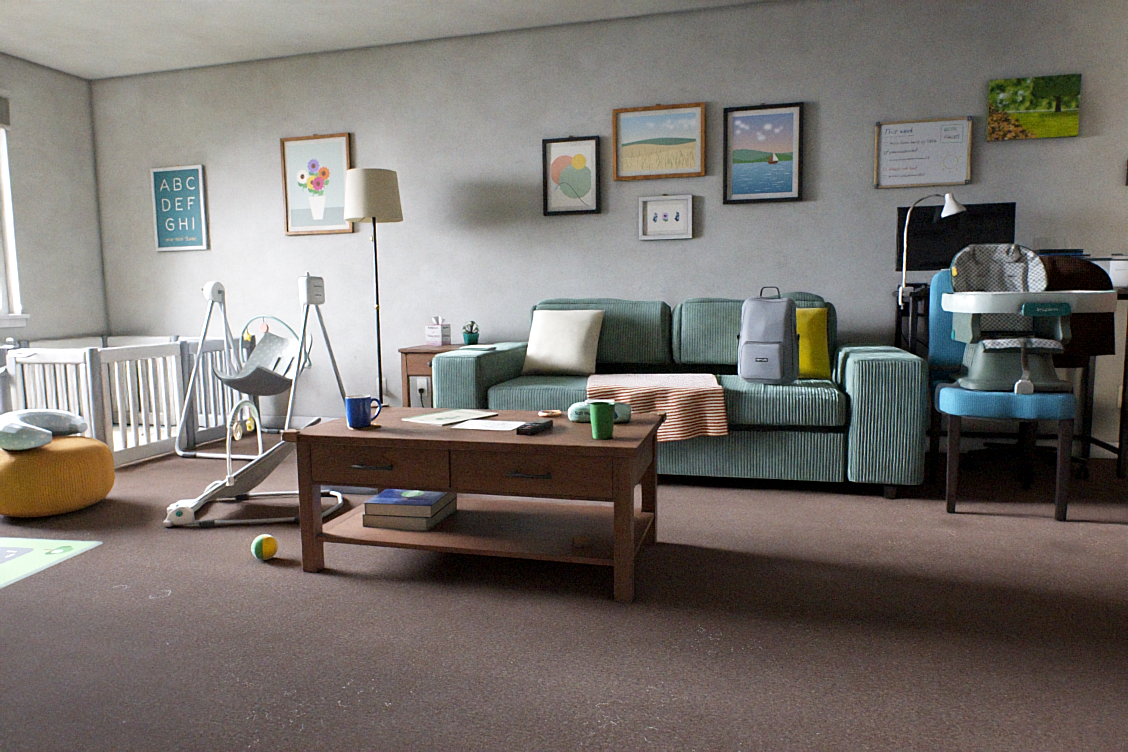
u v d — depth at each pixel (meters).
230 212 4.935
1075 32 3.593
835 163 3.940
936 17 3.742
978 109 3.738
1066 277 3.132
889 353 3.153
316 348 4.876
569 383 3.506
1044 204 3.708
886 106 3.846
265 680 1.673
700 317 3.839
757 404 3.133
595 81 4.220
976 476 3.427
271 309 4.933
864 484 3.317
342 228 4.720
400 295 4.679
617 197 4.259
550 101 4.299
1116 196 3.623
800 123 3.943
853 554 2.430
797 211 4.015
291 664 1.746
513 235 4.444
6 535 2.747
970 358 2.938
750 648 1.795
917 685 1.611
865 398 3.017
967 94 3.744
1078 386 3.755
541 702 1.569
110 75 5.020
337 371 4.444
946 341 3.193
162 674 1.704
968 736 1.421
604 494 2.061
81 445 3.027
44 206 4.810
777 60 3.959
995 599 2.054
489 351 3.639
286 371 4.450
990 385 2.770
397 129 4.564
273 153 4.804
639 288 4.283
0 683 1.668
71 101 4.986
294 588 2.210
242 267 4.957
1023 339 2.758
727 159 4.069
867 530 2.673
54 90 4.862
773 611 2.002
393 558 2.457
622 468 2.038
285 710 1.549
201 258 5.034
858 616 1.962
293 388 4.036
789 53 3.940
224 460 4.011
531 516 2.508
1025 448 3.162
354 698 1.593
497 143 4.409
